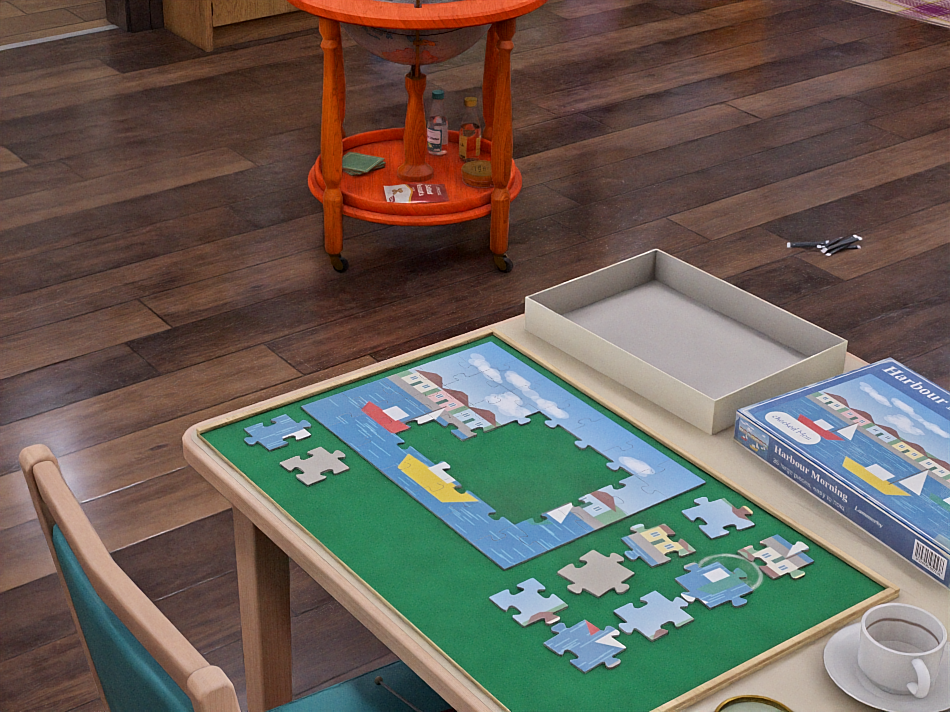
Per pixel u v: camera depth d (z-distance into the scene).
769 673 1.717
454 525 1.919
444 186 4.174
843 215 4.514
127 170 4.685
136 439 3.471
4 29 5.713
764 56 5.623
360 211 4.065
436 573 1.844
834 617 1.780
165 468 3.378
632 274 2.454
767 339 2.335
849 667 1.715
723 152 4.884
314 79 5.347
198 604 2.998
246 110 5.101
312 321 3.933
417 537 1.902
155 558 3.115
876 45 5.744
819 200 4.598
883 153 4.901
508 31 3.863
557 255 4.266
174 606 2.991
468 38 3.954
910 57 5.643
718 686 1.689
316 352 3.804
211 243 4.288
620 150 4.882
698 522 1.938
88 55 5.502
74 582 1.673
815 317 3.999
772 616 1.789
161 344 3.823
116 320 3.919
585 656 1.721
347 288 4.084
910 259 4.286
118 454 3.420
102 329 3.879
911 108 5.225
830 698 1.686
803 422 2.062
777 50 5.679
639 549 1.885
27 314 3.936
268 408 2.132
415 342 3.854
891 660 1.654
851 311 4.030
